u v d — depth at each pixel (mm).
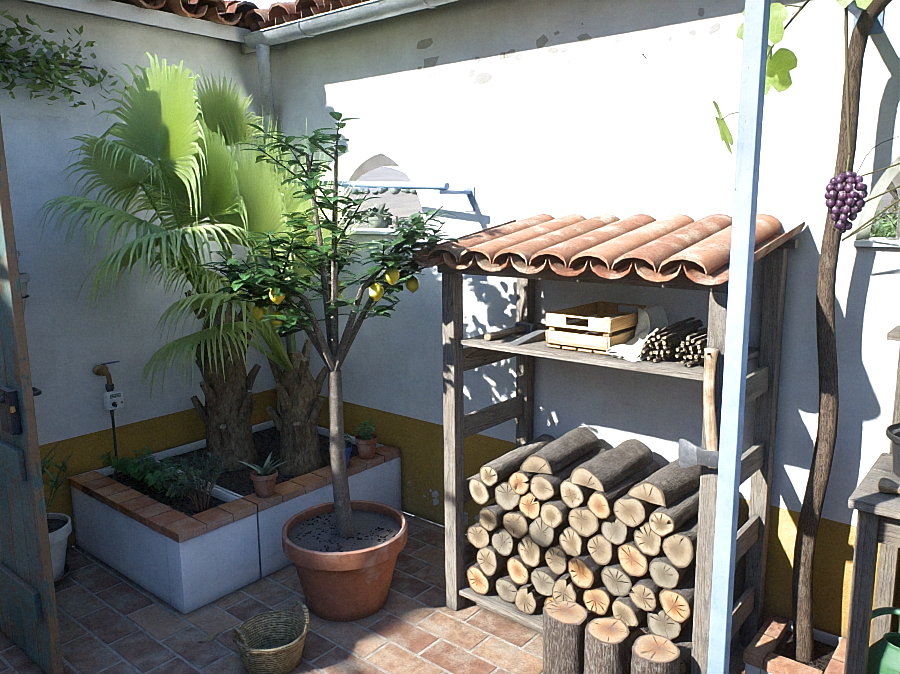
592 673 2397
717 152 2634
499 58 3171
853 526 2519
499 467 2839
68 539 3605
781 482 2653
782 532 2677
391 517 3205
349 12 3311
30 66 3193
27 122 3273
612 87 2856
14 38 3018
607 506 2516
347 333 2834
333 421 2925
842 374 2473
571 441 2885
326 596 2891
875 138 2316
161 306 3852
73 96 3339
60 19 3335
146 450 3871
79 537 3596
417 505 3899
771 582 2729
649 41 2737
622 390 3014
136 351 3772
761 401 2587
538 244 2500
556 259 2373
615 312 2890
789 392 2591
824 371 2358
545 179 3108
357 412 4106
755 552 2679
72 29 3378
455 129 3380
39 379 3423
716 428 2137
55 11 3316
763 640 2572
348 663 2672
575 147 2996
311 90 3974
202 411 3779
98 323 3606
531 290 3185
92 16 3439
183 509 3283
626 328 2703
